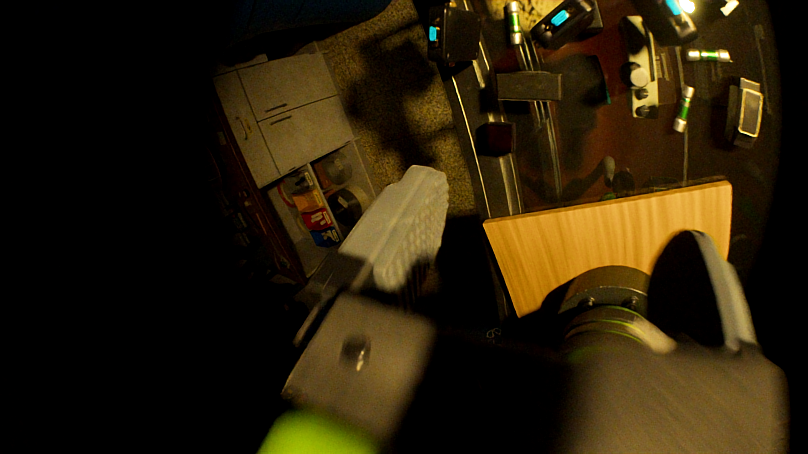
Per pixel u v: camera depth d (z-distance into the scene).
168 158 1.385
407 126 1.576
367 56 1.450
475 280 1.920
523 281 0.436
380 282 0.062
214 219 1.657
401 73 1.395
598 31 0.447
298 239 2.141
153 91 1.230
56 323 1.095
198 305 1.544
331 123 1.625
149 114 1.241
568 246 0.351
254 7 0.666
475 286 1.953
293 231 2.106
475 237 1.717
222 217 1.700
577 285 0.344
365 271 0.058
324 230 1.744
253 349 1.494
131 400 1.547
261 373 1.547
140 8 0.973
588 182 0.716
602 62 0.515
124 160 1.143
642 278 0.277
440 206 0.094
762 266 0.546
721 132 0.561
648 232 0.262
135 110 1.162
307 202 1.798
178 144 1.425
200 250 1.584
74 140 0.853
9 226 0.773
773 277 0.492
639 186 0.611
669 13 0.099
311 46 1.517
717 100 0.519
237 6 0.628
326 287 0.055
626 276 0.288
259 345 1.897
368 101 1.639
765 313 0.546
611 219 0.291
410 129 1.576
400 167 1.786
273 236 1.416
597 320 0.281
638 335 0.235
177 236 1.464
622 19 0.252
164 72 1.258
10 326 0.471
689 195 0.206
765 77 0.285
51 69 0.576
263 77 1.268
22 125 0.510
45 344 0.802
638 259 0.286
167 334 1.358
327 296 0.056
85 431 0.689
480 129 0.372
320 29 1.513
